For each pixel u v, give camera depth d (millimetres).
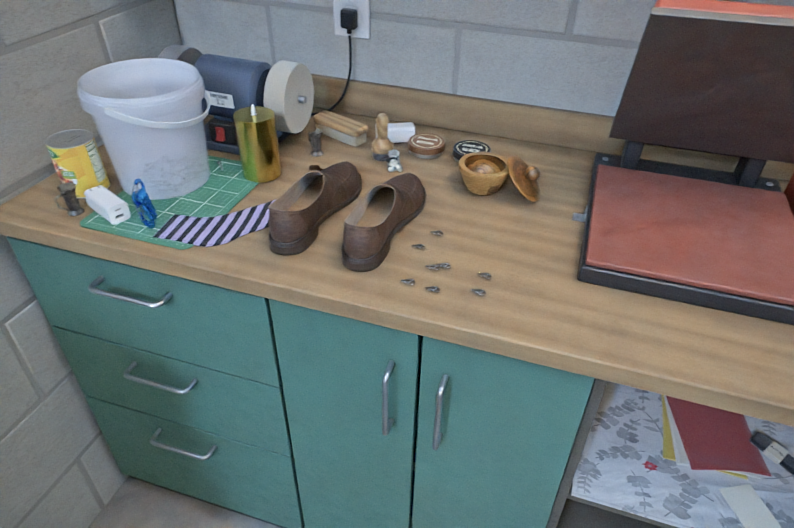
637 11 1115
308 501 1308
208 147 1240
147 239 979
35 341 1219
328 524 1343
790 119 910
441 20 1236
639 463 1137
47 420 1296
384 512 1232
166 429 1313
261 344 1022
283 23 1348
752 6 769
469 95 1312
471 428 979
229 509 1554
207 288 977
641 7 1109
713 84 880
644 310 871
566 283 917
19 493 1267
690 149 1119
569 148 1289
